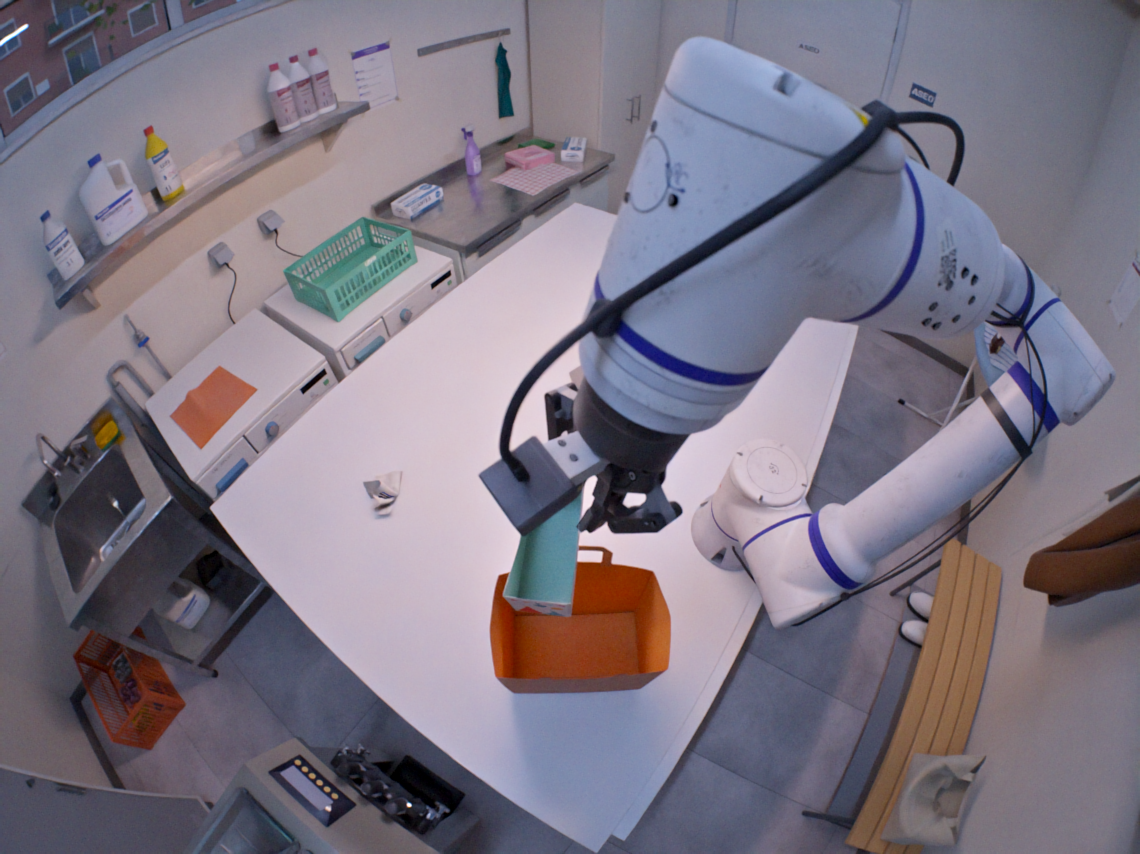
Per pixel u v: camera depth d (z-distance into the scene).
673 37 2.259
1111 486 0.834
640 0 1.928
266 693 1.533
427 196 1.946
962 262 0.173
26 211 0.680
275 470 1.195
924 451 0.600
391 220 1.941
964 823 0.726
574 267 1.720
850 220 0.139
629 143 2.659
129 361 1.290
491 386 1.367
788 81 0.115
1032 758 0.644
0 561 0.874
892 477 0.642
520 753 0.801
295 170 1.553
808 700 1.528
